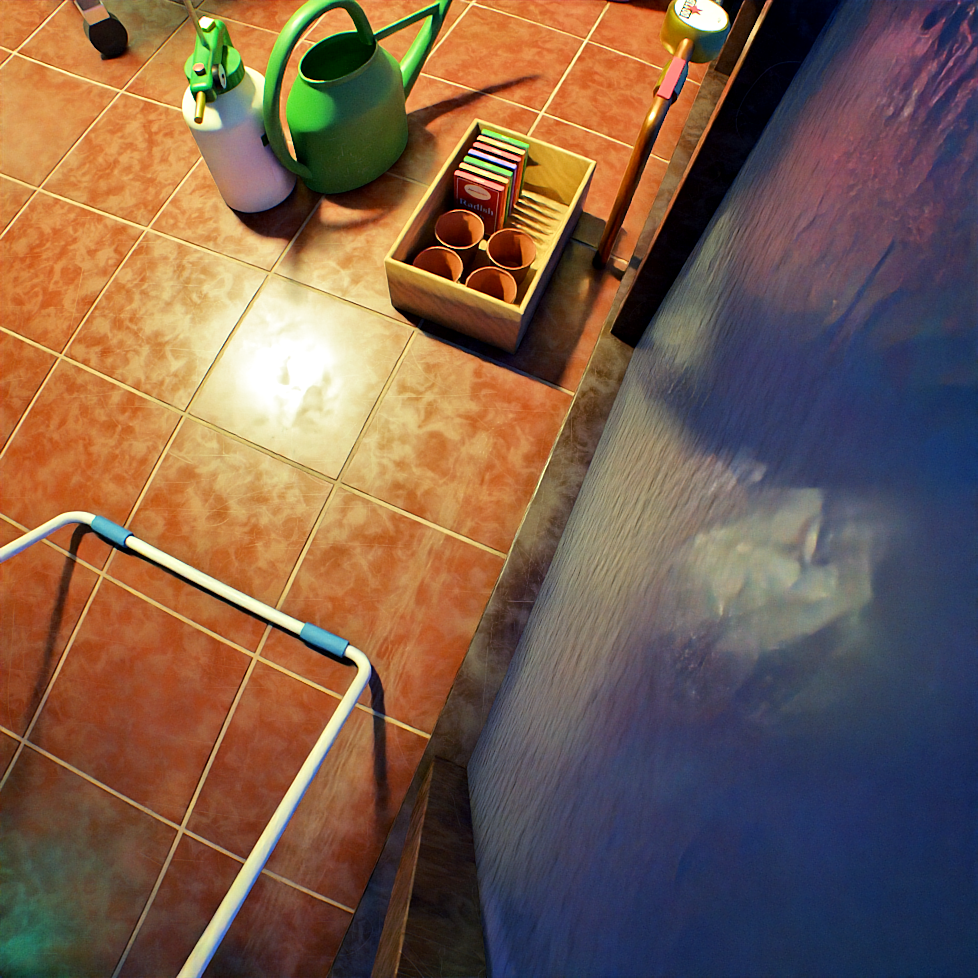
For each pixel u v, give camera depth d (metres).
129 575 0.759
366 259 0.910
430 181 0.958
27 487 0.773
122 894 0.654
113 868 0.661
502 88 1.030
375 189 0.945
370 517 0.811
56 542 0.759
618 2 1.133
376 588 0.788
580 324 0.912
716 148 0.500
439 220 0.853
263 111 0.740
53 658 0.719
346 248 0.912
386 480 0.825
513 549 0.772
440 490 0.829
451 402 0.862
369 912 0.643
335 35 0.778
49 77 0.963
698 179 0.543
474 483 0.835
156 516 0.783
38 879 0.648
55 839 0.662
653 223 0.921
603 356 0.851
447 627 0.784
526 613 0.753
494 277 0.853
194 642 0.747
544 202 0.956
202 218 0.907
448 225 0.877
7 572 0.740
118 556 0.763
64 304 0.849
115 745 0.701
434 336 0.887
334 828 0.705
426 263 0.858
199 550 0.777
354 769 0.727
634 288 0.744
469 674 0.728
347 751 0.732
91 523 0.749
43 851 0.657
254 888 0.674
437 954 0.235
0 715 0.692
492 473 0.841
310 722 0.736
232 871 0.676
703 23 0.681
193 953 0.393
